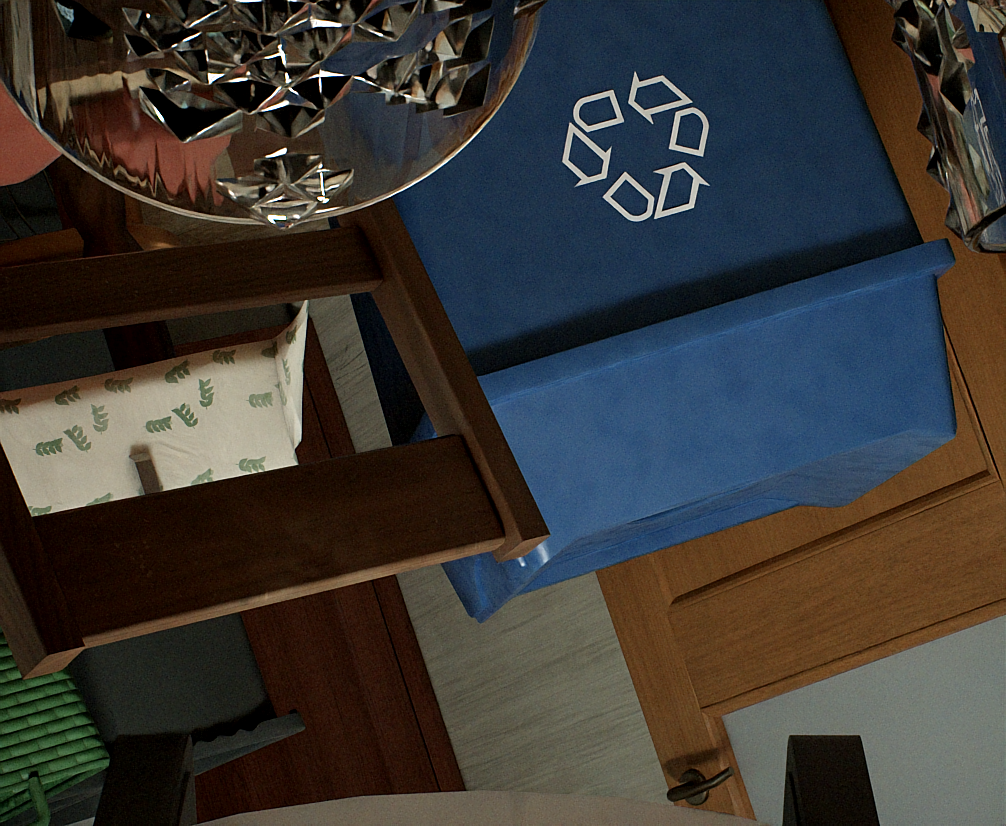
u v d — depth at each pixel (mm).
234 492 1566
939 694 3378
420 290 1729
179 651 3114
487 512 1681
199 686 3115
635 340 2389
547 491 2379
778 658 3540
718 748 3639
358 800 118
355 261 1724
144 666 3080
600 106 2457
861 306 2460
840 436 2449
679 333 2399
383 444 4572
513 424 2374
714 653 3621
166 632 3112
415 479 1658
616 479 2395
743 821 119
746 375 2430
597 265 2420
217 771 4330
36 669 1440
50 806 3074
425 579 4546
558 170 2434
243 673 3167
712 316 2408
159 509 1527
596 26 2475
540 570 2510
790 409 2438
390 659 4562
